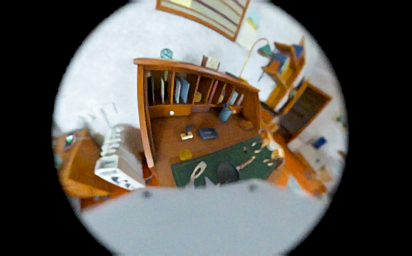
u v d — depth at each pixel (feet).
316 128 4.733
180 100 1.516
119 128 1.548
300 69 3.151
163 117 1.434
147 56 1.050
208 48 1.336
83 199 1.199
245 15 0.888
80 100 0.823
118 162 1.071
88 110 1.013
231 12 0.809
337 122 2.905
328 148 3.746
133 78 1.194
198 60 1.469
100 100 1.086
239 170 1.060
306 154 5.728
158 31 0.826
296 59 1.666
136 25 0.621
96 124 1.305
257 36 1.317
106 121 1.418
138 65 0.630
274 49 1.701
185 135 1.195
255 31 1.191
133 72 1.123
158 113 1.324
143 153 2.764
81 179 0.783
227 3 0.664
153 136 1.096
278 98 5.090
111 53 0.723
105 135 1.607
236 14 0.846
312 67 3.616
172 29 0.878
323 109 3.887
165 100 1.384
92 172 1.132
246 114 2.256
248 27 1.101
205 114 1.875
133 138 2.162
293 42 1.565
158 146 1.013
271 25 1.079
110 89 1.085
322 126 4.197
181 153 1.034
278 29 1.169
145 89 0.756
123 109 1.485
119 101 1.329
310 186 3.874
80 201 1.100
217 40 1.249
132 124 1.850
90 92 0.881
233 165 1.036
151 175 2.736
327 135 3.824
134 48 0.860
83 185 0.804
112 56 0.762
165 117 1.448
